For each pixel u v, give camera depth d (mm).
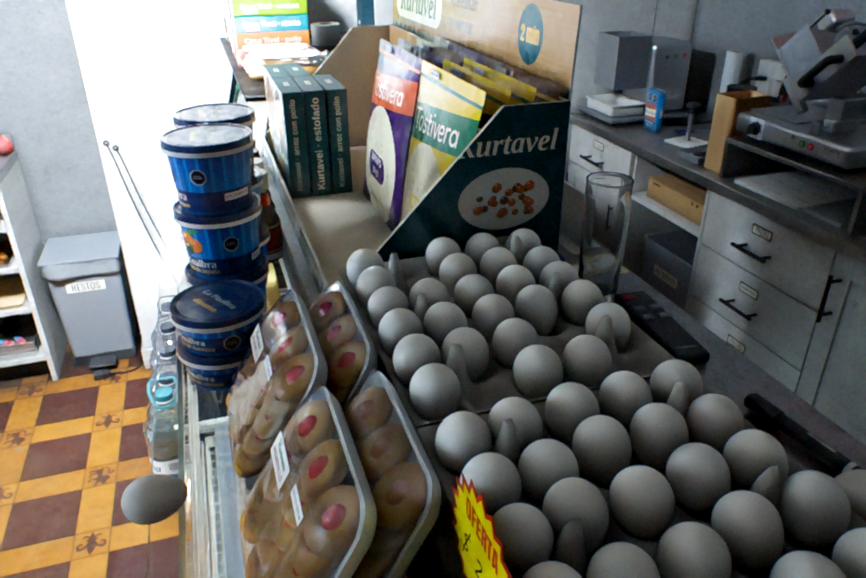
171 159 792
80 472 2294
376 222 1160
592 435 496
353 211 1206
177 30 2342
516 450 503
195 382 797
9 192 2501
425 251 842
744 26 2682
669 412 512
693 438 530
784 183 2080
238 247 842
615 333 647
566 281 729
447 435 501
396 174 1074
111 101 2373
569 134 2988
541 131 820
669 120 2819
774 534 423
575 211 1065
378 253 823
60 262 2627
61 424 2518
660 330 821
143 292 2701
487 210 844
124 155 2462
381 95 1130
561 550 421
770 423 676
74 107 2672
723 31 2792
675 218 2402
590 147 2846
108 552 1999
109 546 2018
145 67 2360
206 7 2339
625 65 2688
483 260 773
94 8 2239
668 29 2920
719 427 514
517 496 464
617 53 2655
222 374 780
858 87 1848
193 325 746
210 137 803
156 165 2510
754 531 422
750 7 2640
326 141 1238
